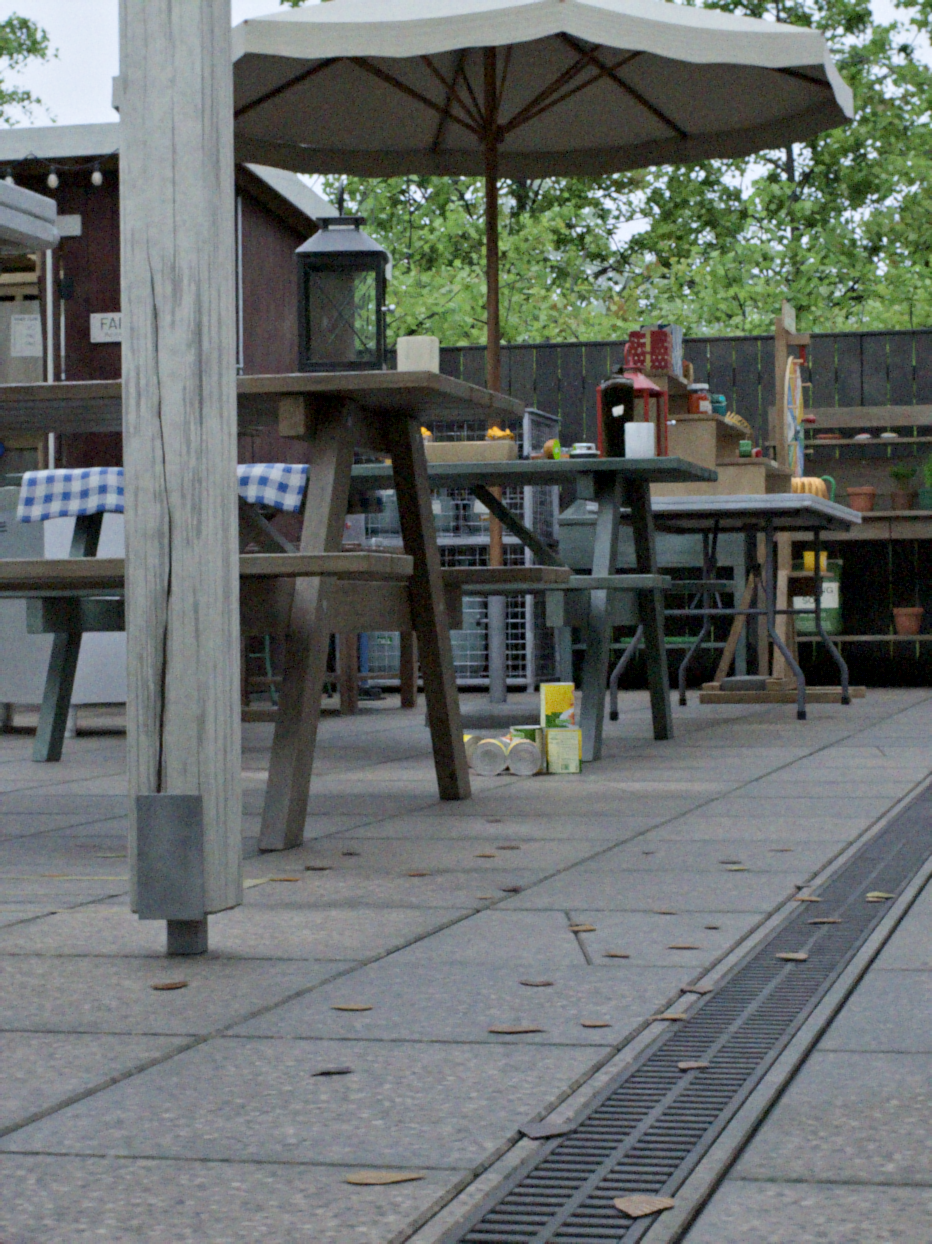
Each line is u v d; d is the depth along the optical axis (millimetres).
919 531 12505
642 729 8360
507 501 12741
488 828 4478
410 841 4237
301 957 2784
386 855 3989
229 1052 2176
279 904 3316
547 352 13506
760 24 8111
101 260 11636
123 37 2798
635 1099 1949
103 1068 2104
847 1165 1695
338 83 9347
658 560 12701
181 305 2784
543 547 7148
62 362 13915
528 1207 1592
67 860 3972
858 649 13150
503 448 7002
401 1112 1901
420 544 4959
